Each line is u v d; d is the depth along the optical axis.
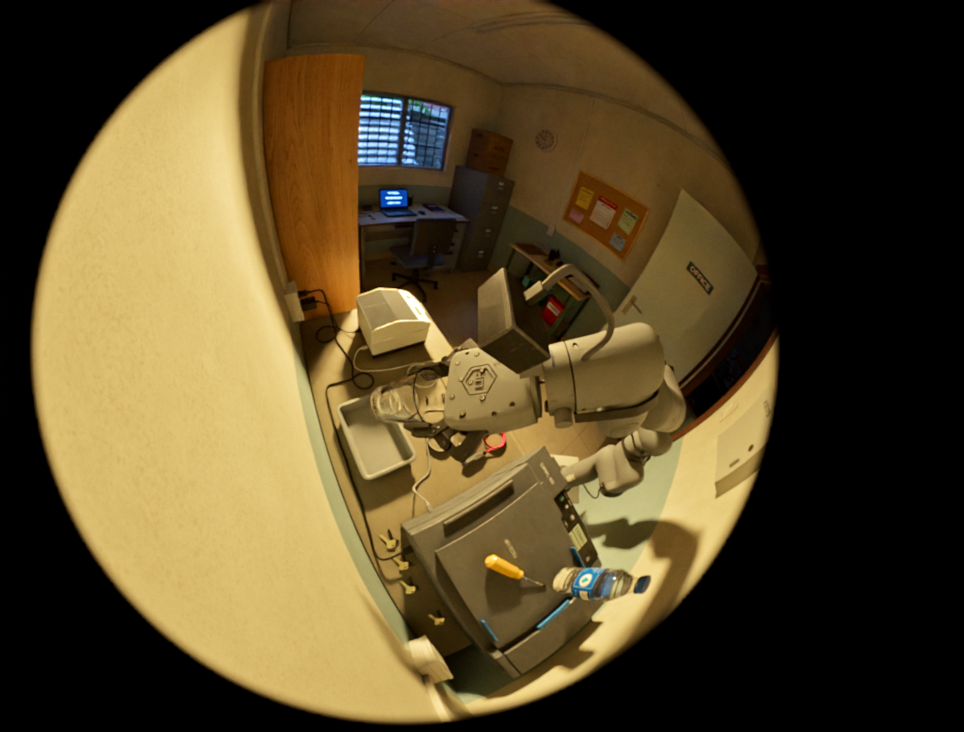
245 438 0.147
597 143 0.915
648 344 0.118
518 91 1.184
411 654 0.131
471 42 0.531
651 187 0.693
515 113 1.436
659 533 0.179
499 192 2.021
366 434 0.620
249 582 0.055
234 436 0.130
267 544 0.098
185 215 0.093
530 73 0.760
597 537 0.438
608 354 0.144
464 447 0.217
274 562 0.090
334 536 0.259
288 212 0.596
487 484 0.429
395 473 0.558
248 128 0.221
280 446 0.227
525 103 1.241
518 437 1.445
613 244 1.282
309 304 0.684
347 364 0.776
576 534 0.306
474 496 0.370
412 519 0.455
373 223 1.811
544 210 1.843
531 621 0.142
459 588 0.215
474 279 2.747
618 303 1.433
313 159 0.498
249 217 0.290
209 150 0.106
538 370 0.179
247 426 0.160
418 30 0.454
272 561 0.089
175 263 0.088
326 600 0.110
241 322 0.213
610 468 0.439
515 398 0.195
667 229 0.625
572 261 1.780
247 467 0.130
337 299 0.970
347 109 0.405
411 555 0.412
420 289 2.278
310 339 0.831
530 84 0.984
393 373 0.771
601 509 0.596
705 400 1.340
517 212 2.178
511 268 2.596
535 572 0.219
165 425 0.061
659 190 0.635
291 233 0.657
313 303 0.689
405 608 0.305
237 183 0.213
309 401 0.589
